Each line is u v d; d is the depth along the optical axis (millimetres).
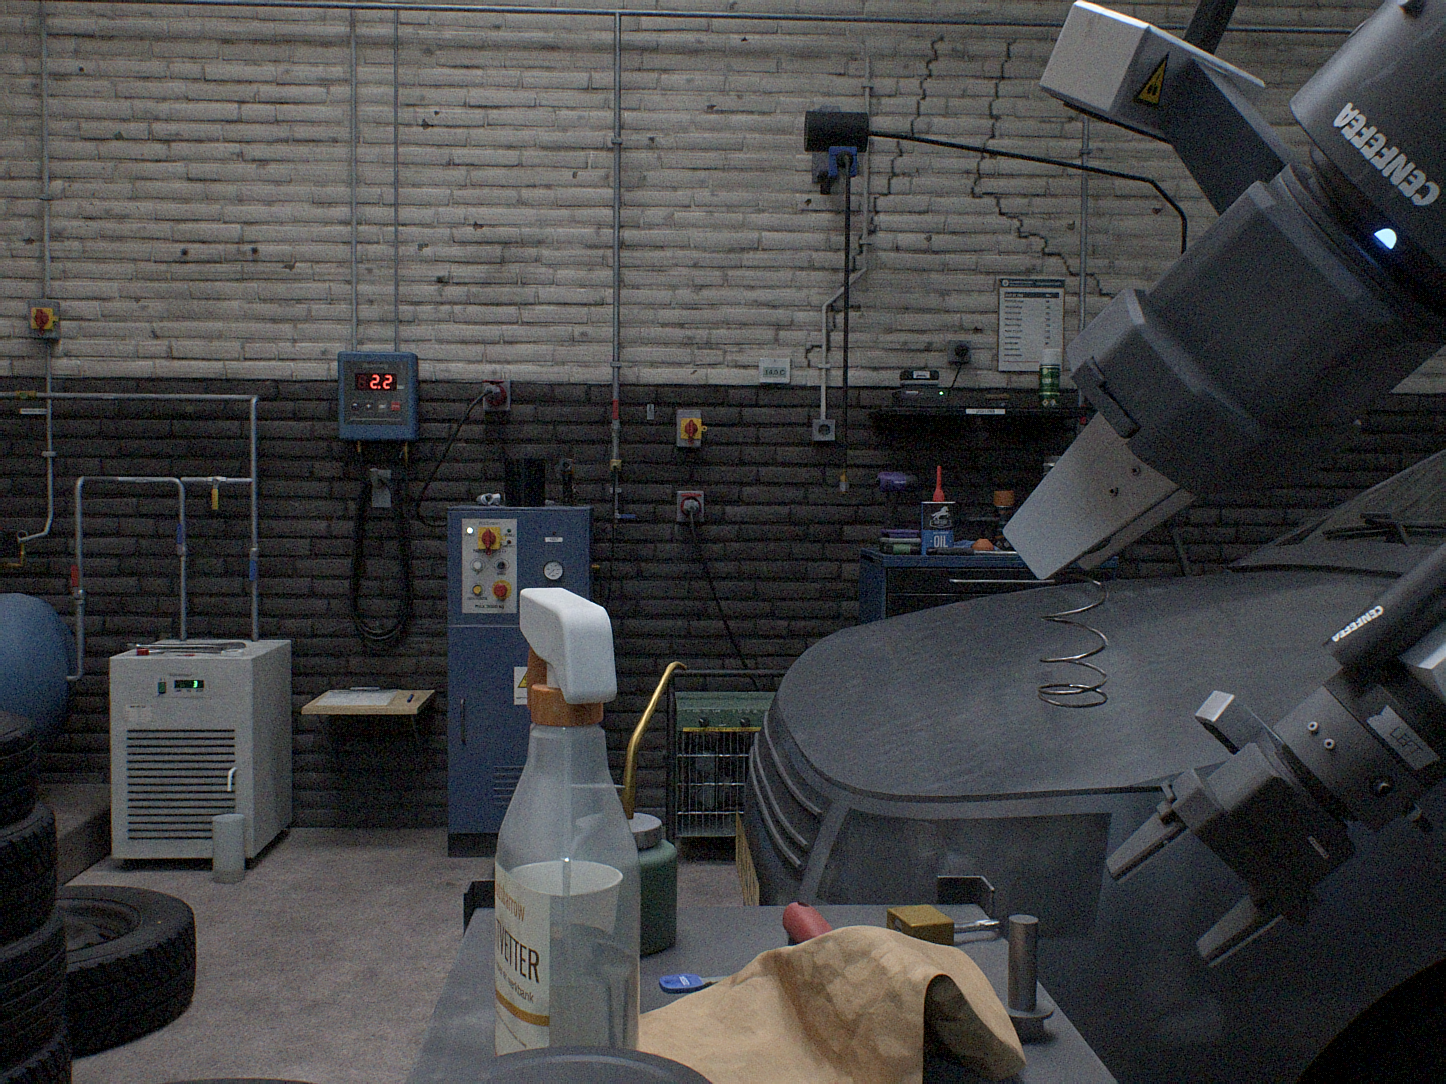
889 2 4558
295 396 4518
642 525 4597
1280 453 385
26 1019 2257
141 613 4529
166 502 4513
